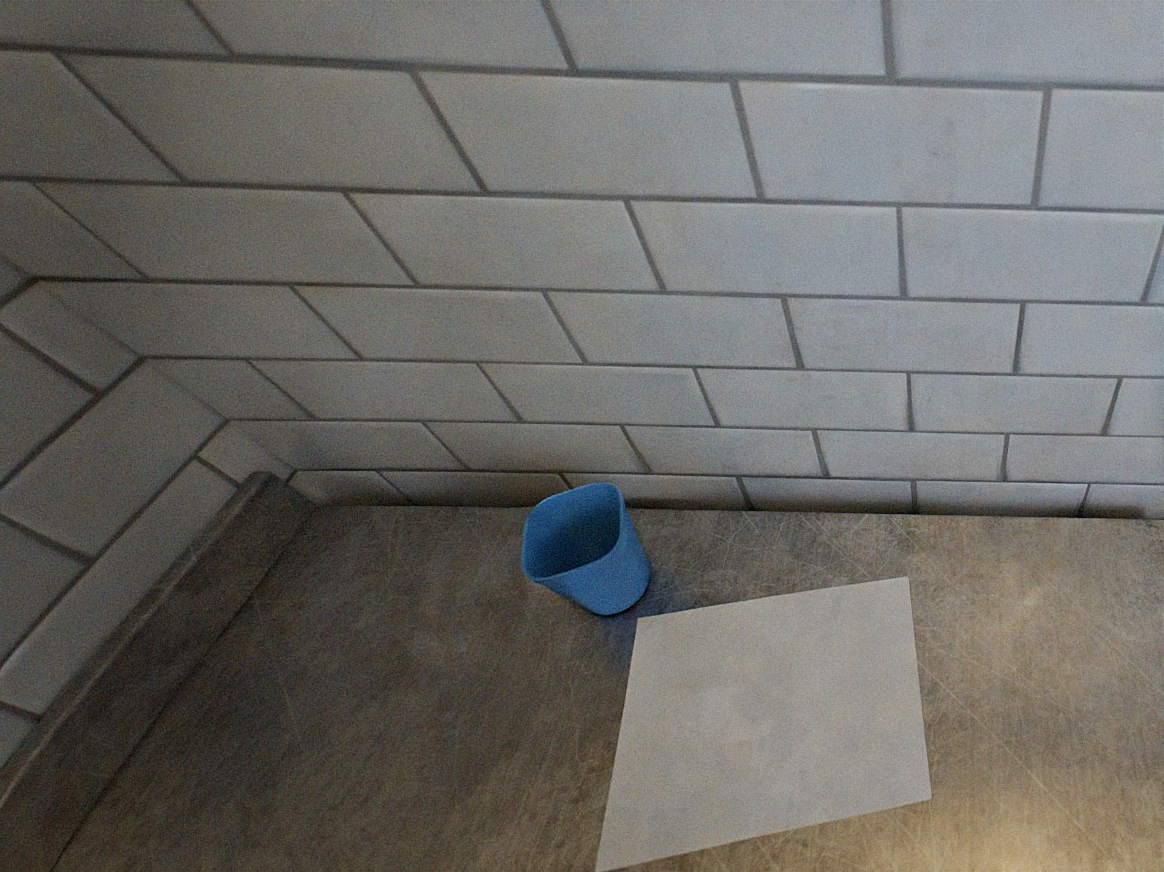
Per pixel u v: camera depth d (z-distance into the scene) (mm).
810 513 611
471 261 425
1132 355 484
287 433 559
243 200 393
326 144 367
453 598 554
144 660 489
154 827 459
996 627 549
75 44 331
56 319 449
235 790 472
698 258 422
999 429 550
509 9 314
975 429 550
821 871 445
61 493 455
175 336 476
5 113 357
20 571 437
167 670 503
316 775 477
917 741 493
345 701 506
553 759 483
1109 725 504
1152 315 455
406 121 357
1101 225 401
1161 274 428
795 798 469
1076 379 505
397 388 517
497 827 458
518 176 379
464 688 512
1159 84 338
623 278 434
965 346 479
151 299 451
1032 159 370
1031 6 311
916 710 507
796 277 433
